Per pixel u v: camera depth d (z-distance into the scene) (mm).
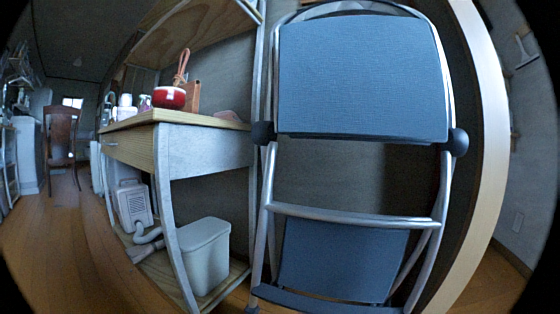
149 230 781
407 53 181
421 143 231
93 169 975
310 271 370
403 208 424
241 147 537
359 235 340
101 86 2841
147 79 1127
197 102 414
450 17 167
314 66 253
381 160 460
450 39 210
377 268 299
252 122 606
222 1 424
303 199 579
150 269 479
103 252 499
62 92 1865
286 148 600
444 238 260
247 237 697
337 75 239
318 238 381
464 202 216
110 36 1393
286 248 410
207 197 794
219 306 430
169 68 949
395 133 207
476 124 188
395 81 198
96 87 2822
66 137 934
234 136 500
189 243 399
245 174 682
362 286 302
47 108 624
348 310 215
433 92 170
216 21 544
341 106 241
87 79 2428
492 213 132
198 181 818
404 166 425
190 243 400
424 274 170
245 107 669
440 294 169
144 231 755
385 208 453
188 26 548
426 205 385
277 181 621
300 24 255
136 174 955
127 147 374
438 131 172
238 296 497
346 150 509
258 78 592
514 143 283
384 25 189
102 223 749
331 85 245
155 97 285
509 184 313
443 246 252
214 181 764
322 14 271
